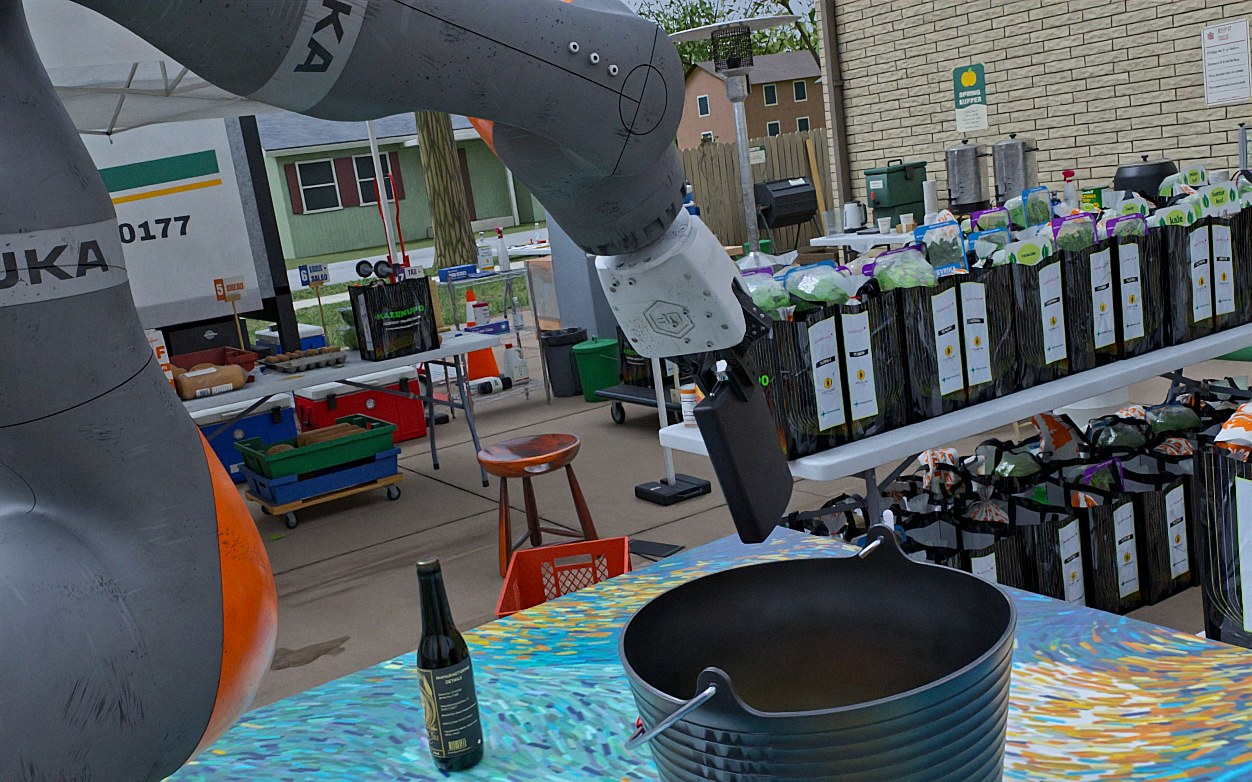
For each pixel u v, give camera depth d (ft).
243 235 28.379
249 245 28.466
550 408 26.743
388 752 4.764
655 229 2.950
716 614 3.933
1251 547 6.334
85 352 2.091
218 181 27.999
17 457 2.162
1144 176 23.218
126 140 26.964
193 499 2.289
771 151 50.617
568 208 2.882
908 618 3.863
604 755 4.480
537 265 36.616
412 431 25.486
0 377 2.020
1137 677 4.524
